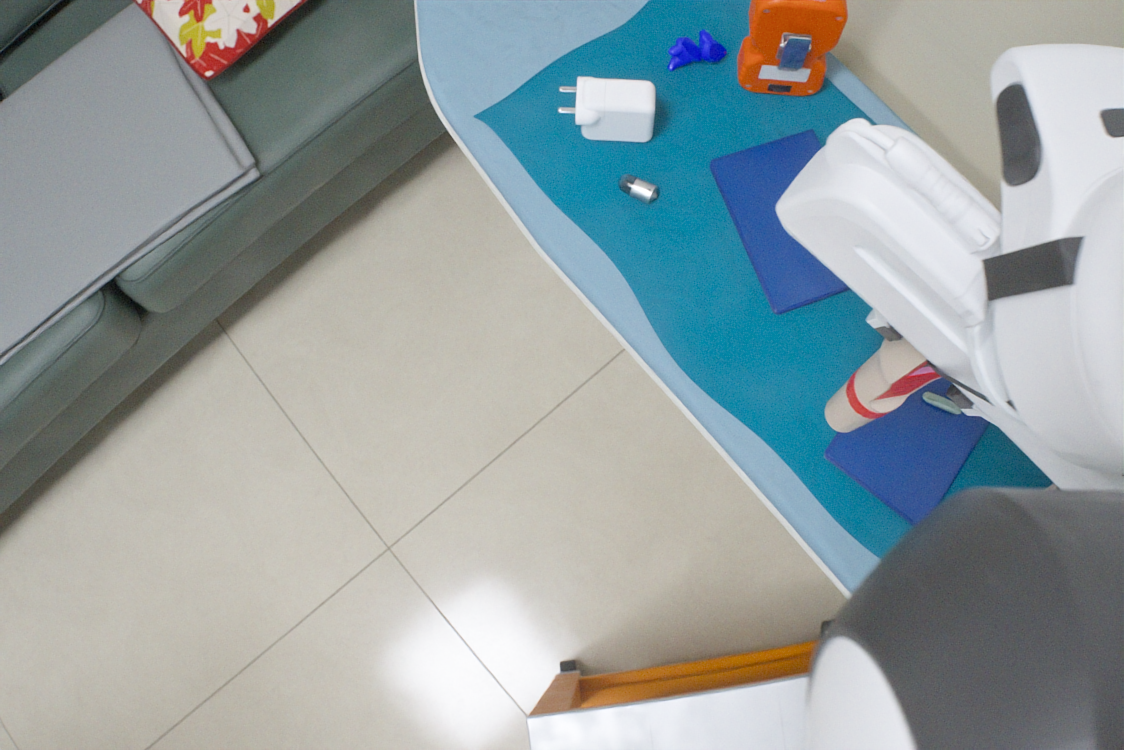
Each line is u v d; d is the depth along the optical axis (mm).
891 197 285
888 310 342
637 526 1484
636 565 1469
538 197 742
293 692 1451
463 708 1431
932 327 322
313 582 1494
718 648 1429
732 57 763
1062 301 216
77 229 1180
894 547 171
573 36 778
